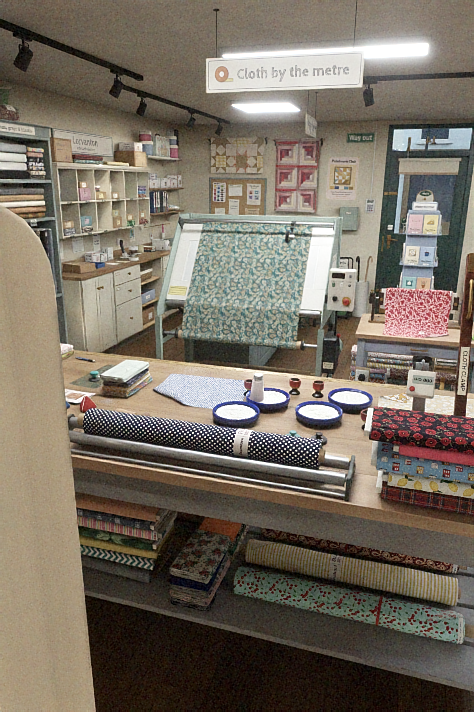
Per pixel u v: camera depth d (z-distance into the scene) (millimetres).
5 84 4363
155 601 1984
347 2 2372
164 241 6784
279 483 1623
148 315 6552
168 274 4054
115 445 1756
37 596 130
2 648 119
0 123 3913
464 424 1497
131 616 2265
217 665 2040
